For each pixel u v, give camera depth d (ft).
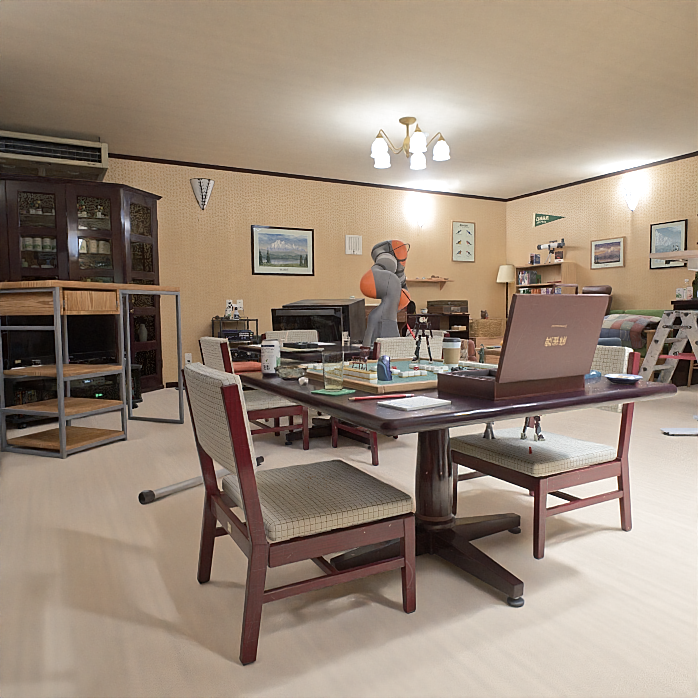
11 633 4.568
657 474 8.687
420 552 5.745
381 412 3.934
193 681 3.946
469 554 5.349
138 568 5.704
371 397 4.501
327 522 4.396
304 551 4.291
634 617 4.691
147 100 13.704
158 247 19.058
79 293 10.312
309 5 9.536
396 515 4.742
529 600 4.985
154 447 10.836
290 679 3.955
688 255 10.450
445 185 23.495
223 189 20.038
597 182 22.227
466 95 13.636
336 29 10.361
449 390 4.825
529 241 25.442
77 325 14.442
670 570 5.519
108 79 12.447
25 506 7.591
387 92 13.387
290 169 20.532
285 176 21.076
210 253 19.922
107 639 4.468
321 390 4.950
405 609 4.791
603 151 18.674
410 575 4.762
